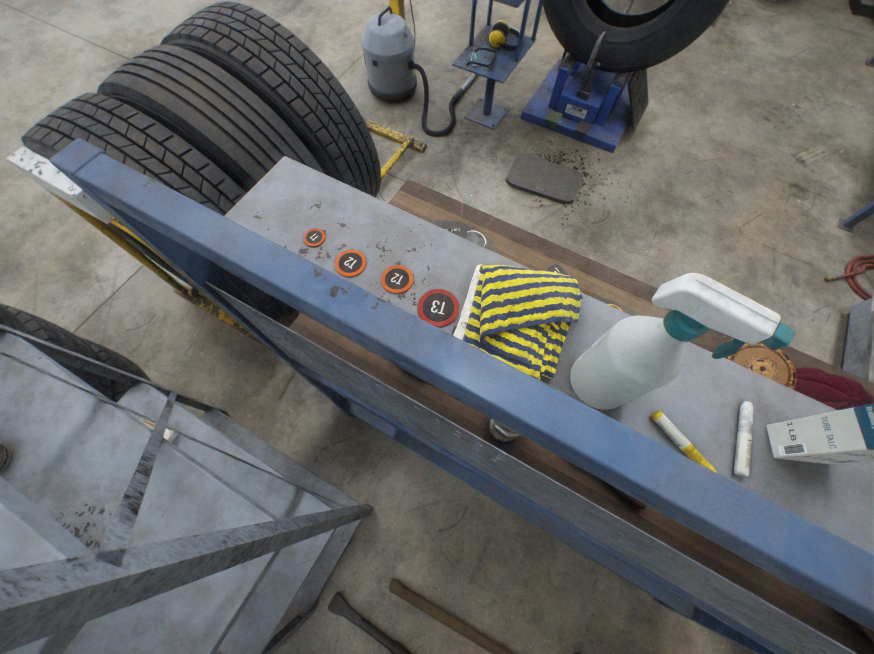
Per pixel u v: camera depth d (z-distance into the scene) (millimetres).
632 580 1344
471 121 2612
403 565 1547
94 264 2127
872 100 2718
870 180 2408
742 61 2893
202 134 1198
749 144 2533
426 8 3162
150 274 2103
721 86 2774
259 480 1162
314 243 640
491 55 2248
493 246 1136
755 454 508
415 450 1520
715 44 2979
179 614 662
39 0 3184
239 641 1002
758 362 859
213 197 1195
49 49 2915
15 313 1381
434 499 1647
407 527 1603
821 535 275
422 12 3138
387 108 2661
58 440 780
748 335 307
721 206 2317
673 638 1454
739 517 280
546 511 897
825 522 475
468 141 2533
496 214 2284
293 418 1786
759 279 2107
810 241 2214
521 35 2095
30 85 2744
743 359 866
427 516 1620
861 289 2067
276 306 1542
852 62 2894
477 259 632
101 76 2788
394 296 603
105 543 354
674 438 504
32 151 1124
